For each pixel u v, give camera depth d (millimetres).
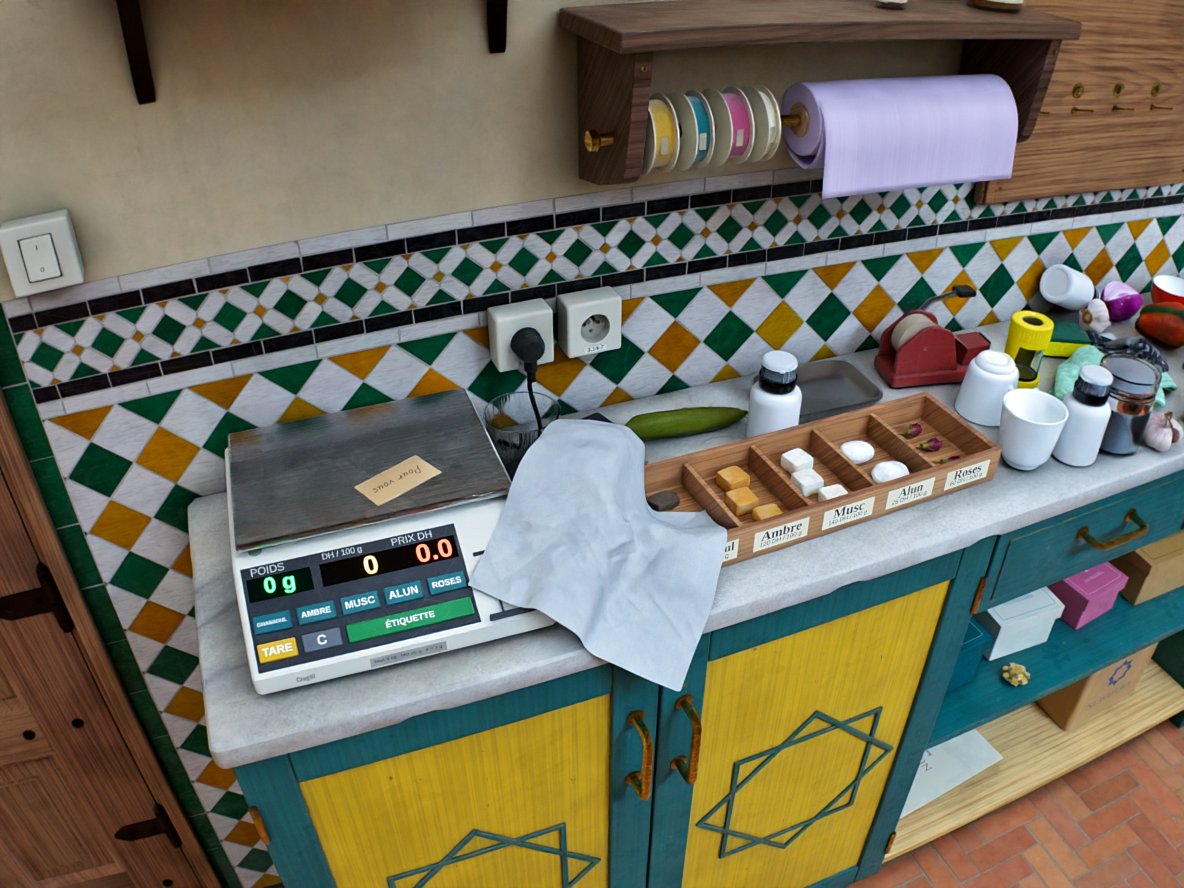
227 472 1031
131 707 1250
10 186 861
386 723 879
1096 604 1559
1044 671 1508
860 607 1081
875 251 1324
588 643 924
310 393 1120
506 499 984
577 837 1139
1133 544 1281
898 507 1091
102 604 1162
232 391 1079
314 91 933
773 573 1012
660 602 960
